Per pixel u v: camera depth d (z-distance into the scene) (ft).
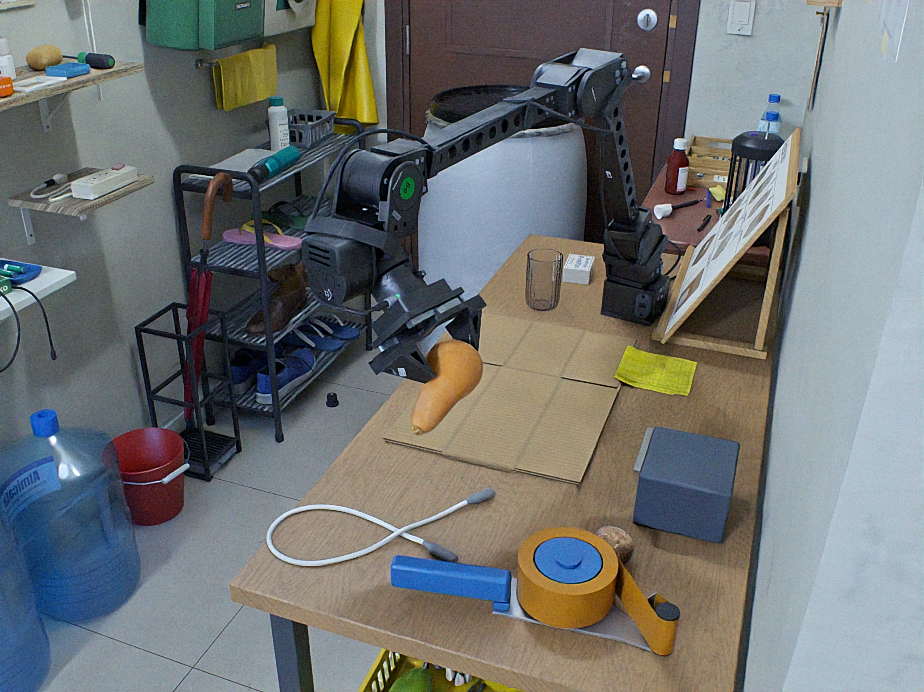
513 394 4.370
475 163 7.624
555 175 7.730
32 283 5.719
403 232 3.049
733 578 3.249
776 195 4.519
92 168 6.700
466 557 3.342
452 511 3.567
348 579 3.226
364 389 9.549
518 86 8.606
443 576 3.058
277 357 8.848
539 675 2.839
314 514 3.557
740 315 5.267
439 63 9.325
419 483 3.752
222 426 8.860
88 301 7.037
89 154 6.751
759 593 3.008
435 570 3.063
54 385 6.836
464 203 7.791
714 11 8.142
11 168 6.055
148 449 7.753
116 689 5.919
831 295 2.444
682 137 8.729
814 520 1.876
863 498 1.573
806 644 1.760
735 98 8.421
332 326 10.044
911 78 1.593
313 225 2.989
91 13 6.487
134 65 5.983
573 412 4.227
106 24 6.656
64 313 6.805
